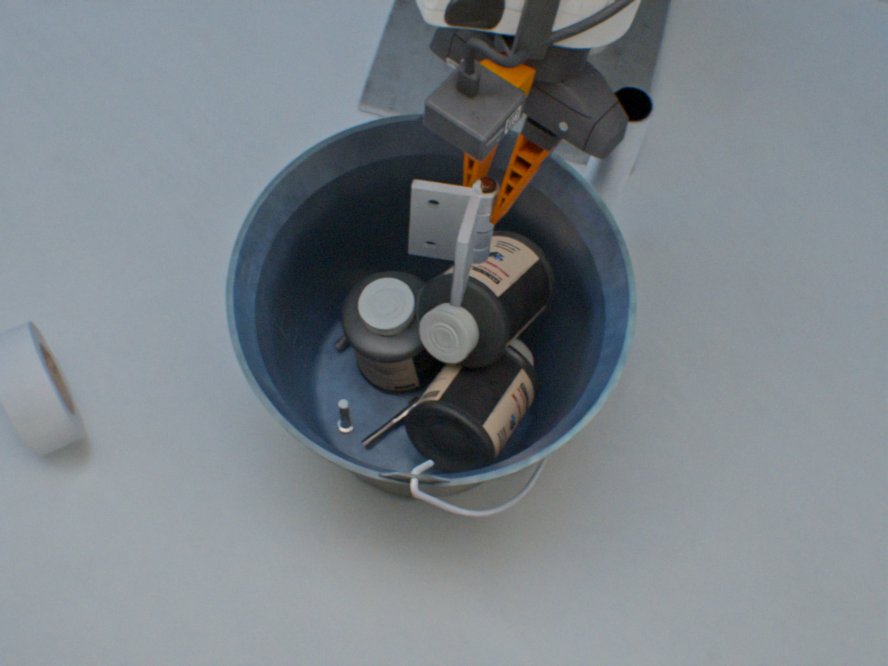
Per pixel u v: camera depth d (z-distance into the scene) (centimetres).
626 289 86.8
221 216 114.0
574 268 95.1
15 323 108.4
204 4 124.3
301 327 101.9
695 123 121.1
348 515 102.5
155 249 112.2
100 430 104.6
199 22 123.3
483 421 94.3
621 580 101.3
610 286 89.2
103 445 104.0
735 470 105.9
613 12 57.1
